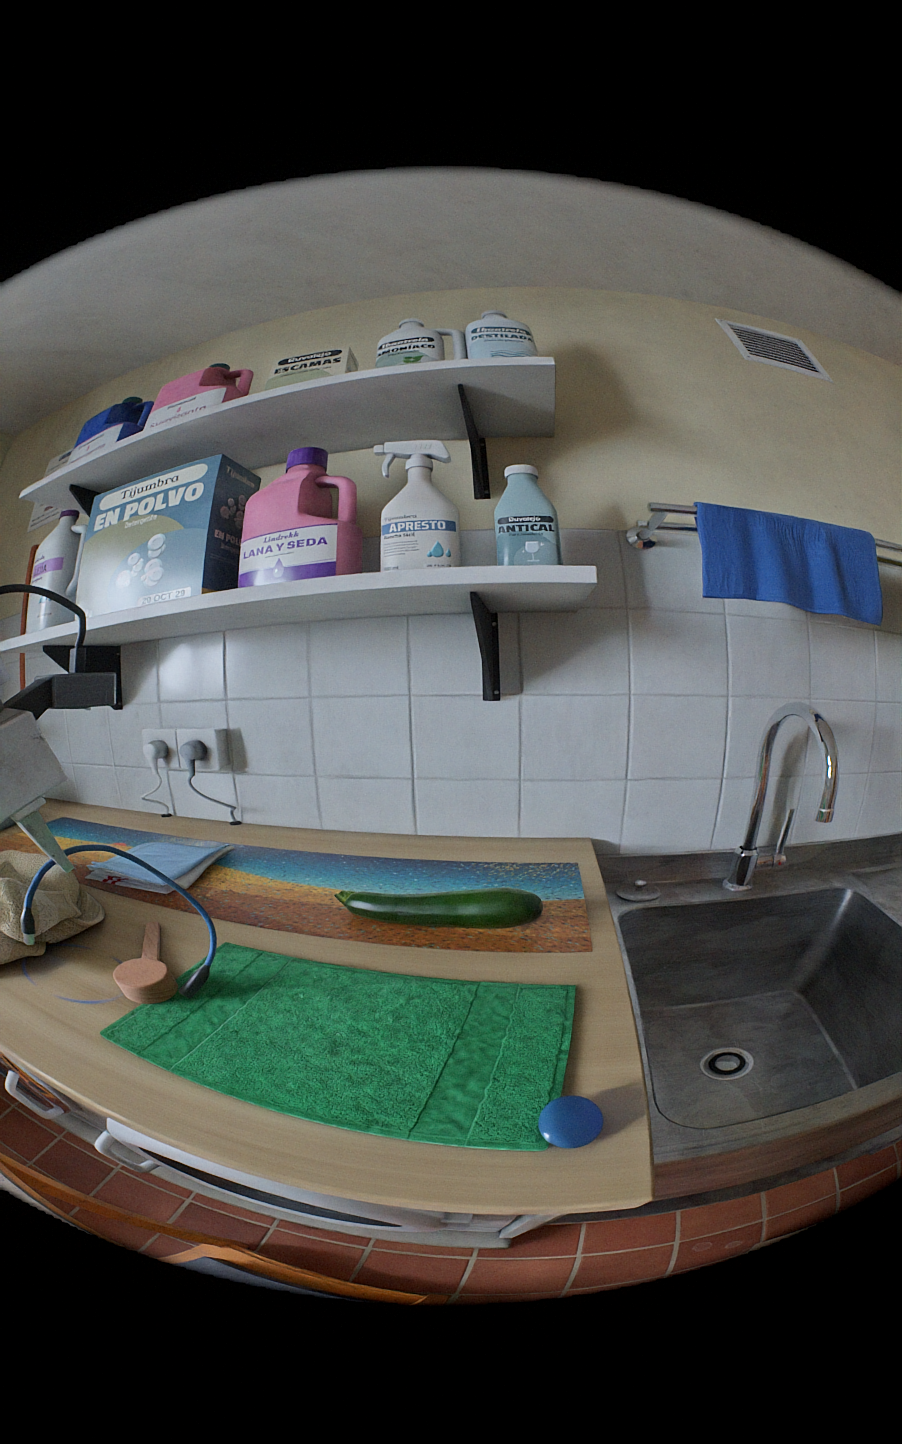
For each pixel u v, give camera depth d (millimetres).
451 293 537
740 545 457
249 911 472
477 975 360
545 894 522
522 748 716
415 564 535
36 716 199
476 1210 94
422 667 716
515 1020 285
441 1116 179
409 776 749
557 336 547
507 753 719
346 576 468
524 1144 148
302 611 601
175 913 448
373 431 591
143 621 538
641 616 651
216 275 337
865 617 442
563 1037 258
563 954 387
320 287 483
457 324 567
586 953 384
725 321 442
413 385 445
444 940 424
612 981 331
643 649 660
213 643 765
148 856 577
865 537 412
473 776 734
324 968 363
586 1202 88
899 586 544
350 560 559
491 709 712
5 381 441
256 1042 245
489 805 738
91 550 585
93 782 873
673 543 620
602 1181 105
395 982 345
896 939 390
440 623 700
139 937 381
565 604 585
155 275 255
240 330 622
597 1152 133
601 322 517
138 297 329
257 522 552
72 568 632
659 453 588
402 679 724
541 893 525
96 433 541
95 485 598
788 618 609
